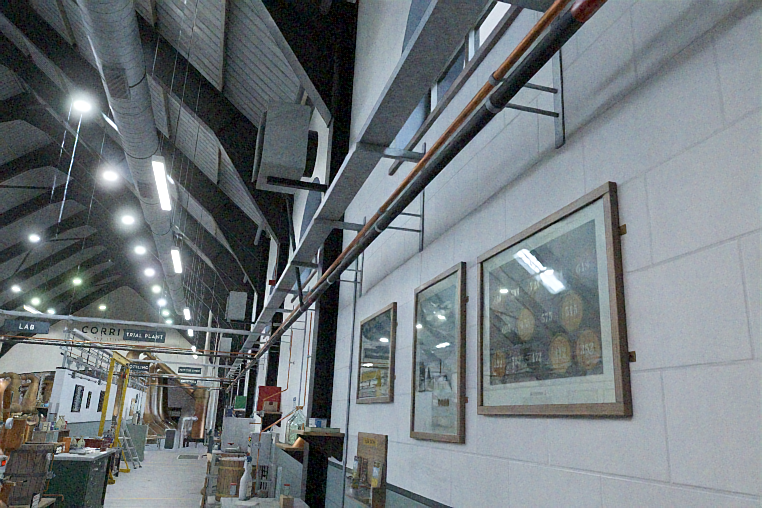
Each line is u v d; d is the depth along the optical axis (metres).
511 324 1.849
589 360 1.444
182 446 25.670
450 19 1.963
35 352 42.933
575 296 1.534
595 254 1.472
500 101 1.637
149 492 10.751
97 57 6.204
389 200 2.662
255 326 8.933
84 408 12.195
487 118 1.729
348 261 3.373
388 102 2.492
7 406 4.668
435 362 2.441
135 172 9.073
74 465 6.641
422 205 2.870
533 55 1.451
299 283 5.106
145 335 9.398
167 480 12.752
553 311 1.626
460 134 1.866
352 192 3.495
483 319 2.048
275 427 7.758
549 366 1.612
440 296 2.476
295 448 4.519
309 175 4.971
